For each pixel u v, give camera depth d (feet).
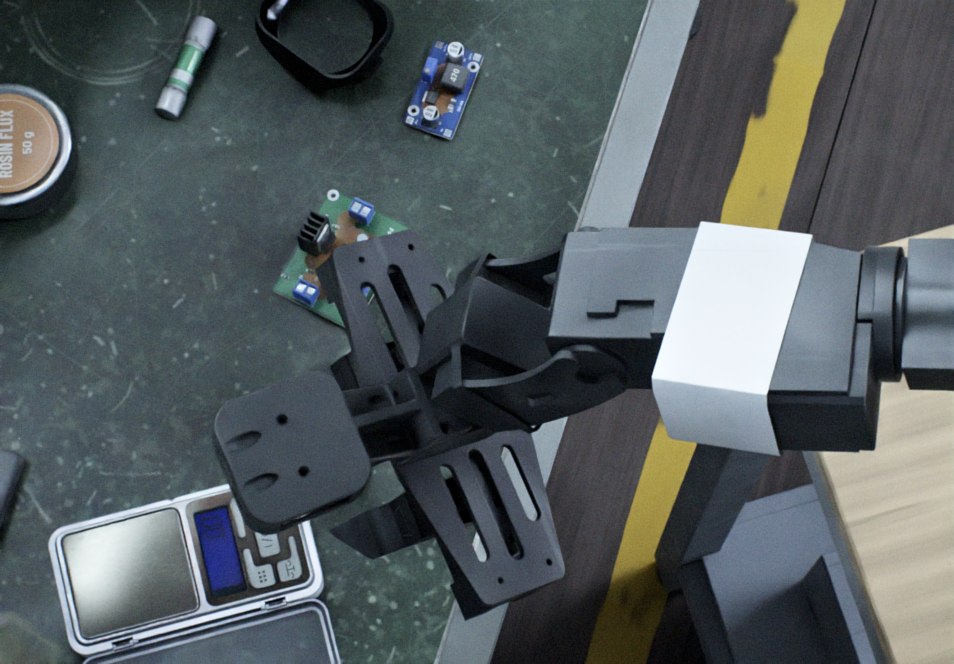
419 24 3.774
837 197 6.408
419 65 3.753
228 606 3.450
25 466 3.560
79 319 3.628
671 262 2.552
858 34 6.549
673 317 2.507
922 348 2.458
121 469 3.559
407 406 2.698
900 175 6.427
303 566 3.466
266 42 3.703
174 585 3.457
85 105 3.731
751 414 2.460
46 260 3.656
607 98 3.738
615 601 6.079
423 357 2.720
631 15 3.780
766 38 6.544
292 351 3.614
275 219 3.677
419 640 3.484
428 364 2.706
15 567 3.515
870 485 3.673
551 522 2.891
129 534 3.479
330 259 2.877
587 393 2.606
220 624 3.458
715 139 6.456
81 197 3.686
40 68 3.749
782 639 5.554
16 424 3.579
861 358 2.437
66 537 3.478
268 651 3.479
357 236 3.627
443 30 3.771
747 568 5.604
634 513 6.146
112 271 3.651
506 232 3.671
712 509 5.040
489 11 3.781
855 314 2.459
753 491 6.168
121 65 3.751
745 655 5.543
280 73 3.748
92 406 3.588
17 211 3.639
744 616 5.570
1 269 3.651
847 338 2.443
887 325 2.451
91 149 3.710
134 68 3.750
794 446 2.512
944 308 2.457
